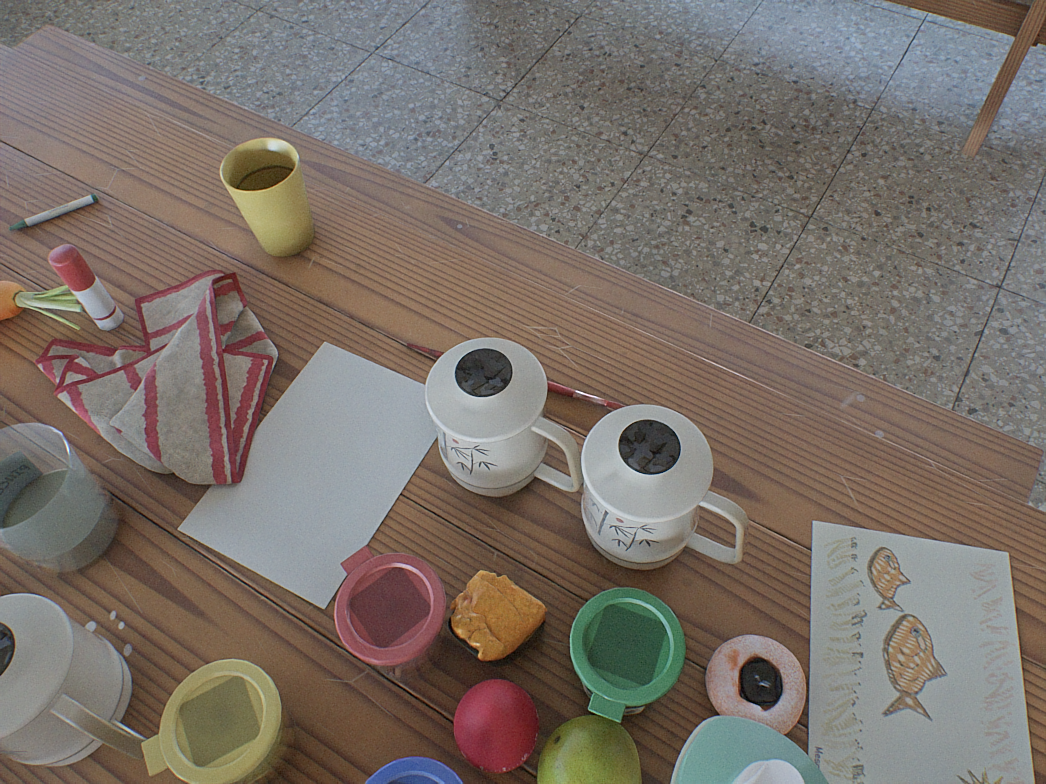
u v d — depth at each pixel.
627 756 0.537
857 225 1.847
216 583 0.675
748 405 0.747
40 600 0.559
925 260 1.788
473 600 0.617
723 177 1.945
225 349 0.772
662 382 0.764
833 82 2.113
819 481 0.704
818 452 0.718
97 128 0.990
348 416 0.755
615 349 0.786
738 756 0.463
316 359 0.791
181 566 0.684
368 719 0.613
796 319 1.713
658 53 2.205
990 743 0.587
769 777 0.406
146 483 0.728
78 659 0.552
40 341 0.818
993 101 1.837
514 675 0.627
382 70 2.211
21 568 0.689
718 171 1.956
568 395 0.753
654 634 0.563
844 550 0.668
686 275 1.788
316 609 0.660
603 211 1.904
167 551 0.692
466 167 1.997
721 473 0.711
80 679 0.553
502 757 0.550
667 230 1.861
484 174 1.982
